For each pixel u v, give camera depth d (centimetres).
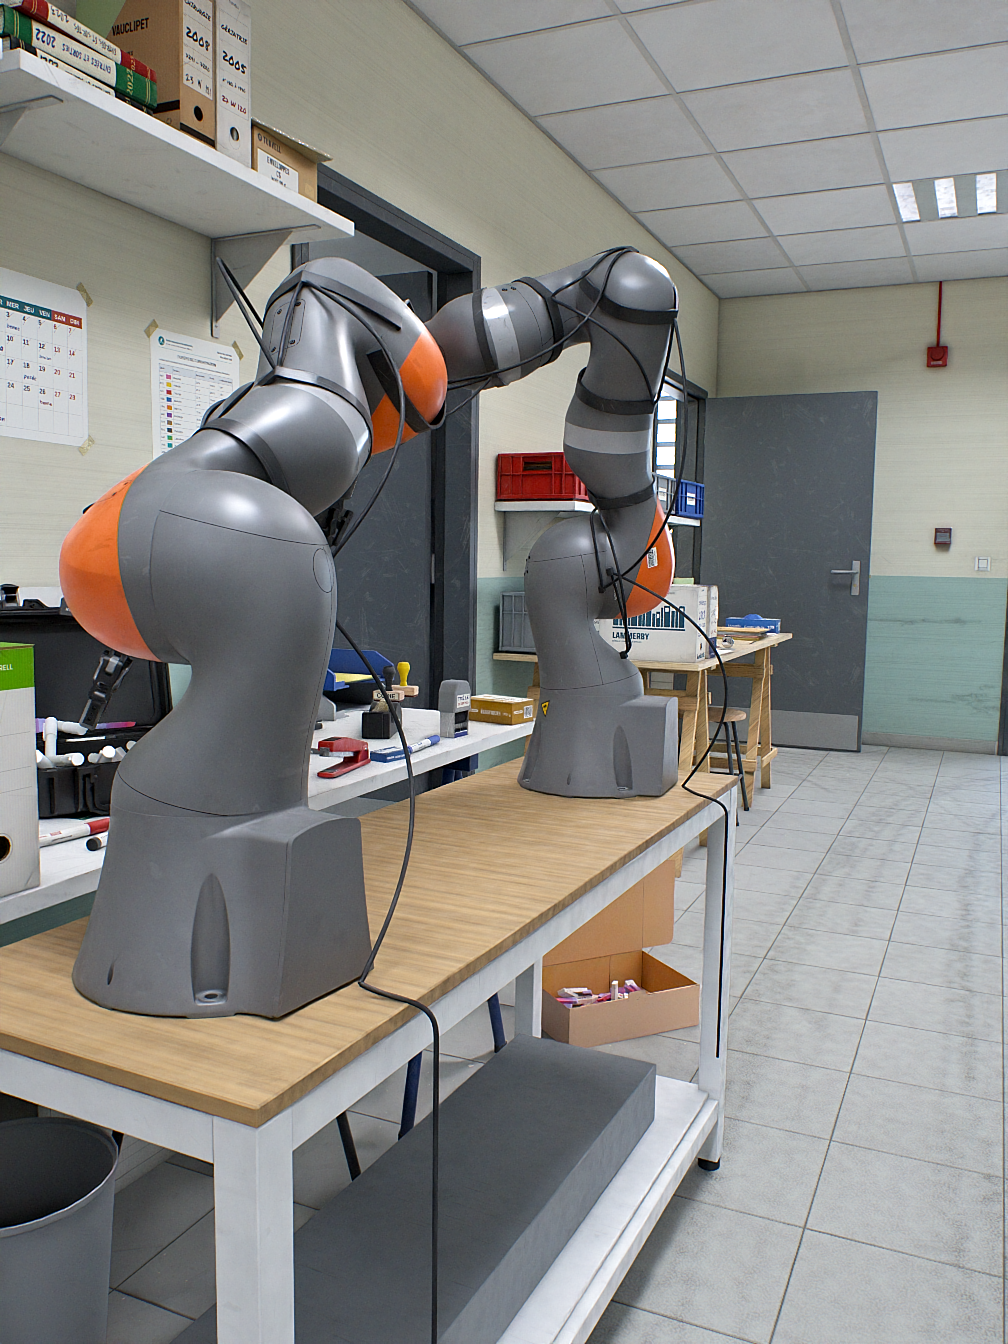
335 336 112.3
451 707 211.0
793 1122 211.9
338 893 92.5
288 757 92.9
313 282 115.0
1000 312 605.0
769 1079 229.6
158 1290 160.3
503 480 387.4
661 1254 170.8
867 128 400.5
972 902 351.9
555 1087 173.4
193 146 192.7
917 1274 166.3
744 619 518.0
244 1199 74.6
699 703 397.1
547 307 154.8
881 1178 192.7
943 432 622.8
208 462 98.2
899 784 539.3
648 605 176.1
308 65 273.6
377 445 127.5
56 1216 129.6
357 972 95.5
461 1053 239.9
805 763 592.1
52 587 206.9
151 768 90.1
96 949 91.1
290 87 267.4
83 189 209.9
